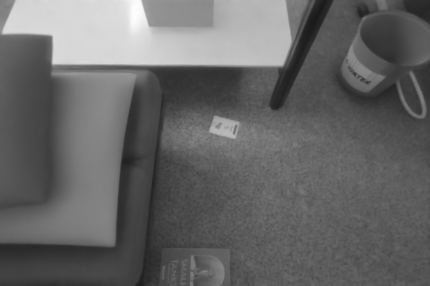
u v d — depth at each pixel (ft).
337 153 3.372
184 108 3.646
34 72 1.420
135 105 2.031
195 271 2.771
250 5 3.384
